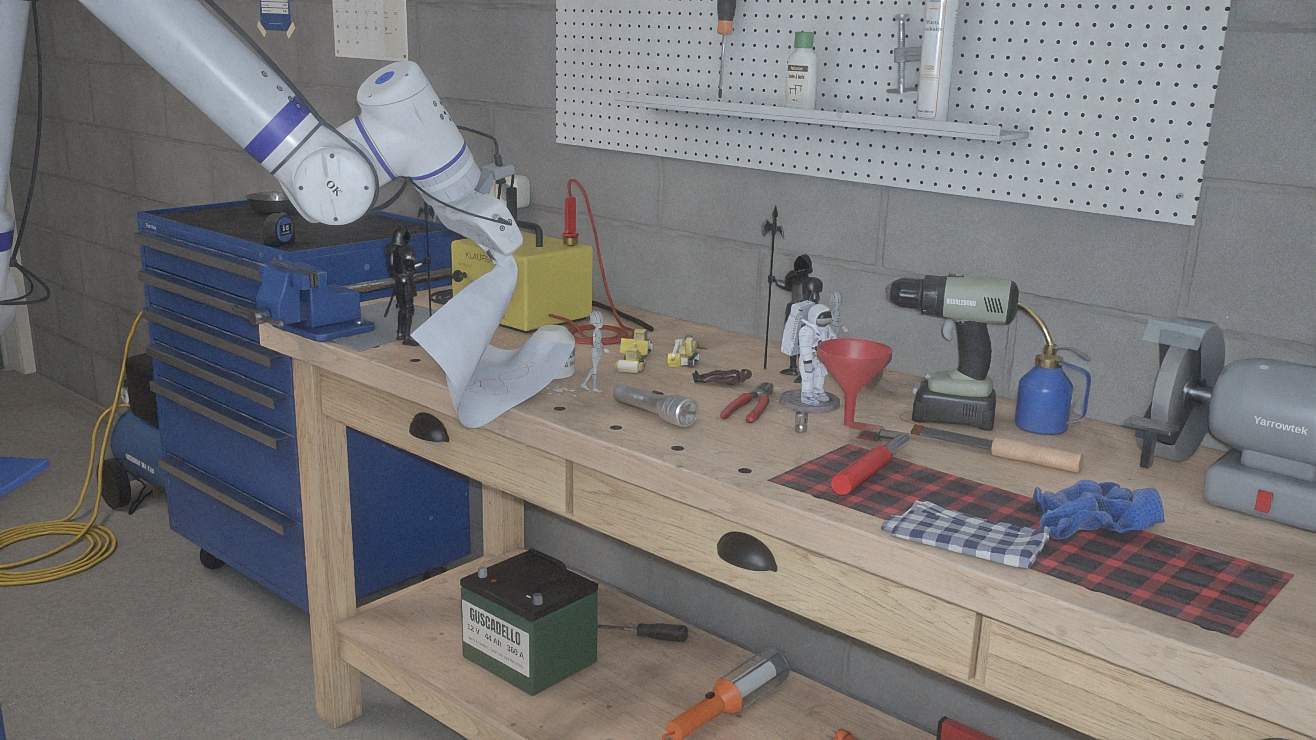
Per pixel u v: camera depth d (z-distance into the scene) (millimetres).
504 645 2194
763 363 2066
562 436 1725
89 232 4149
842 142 2000
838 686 2284
